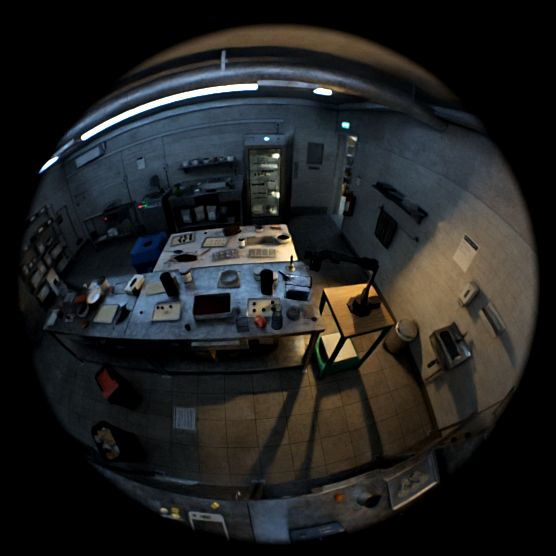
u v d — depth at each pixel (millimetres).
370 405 1760
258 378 2018
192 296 1626
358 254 3465
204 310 1490
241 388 1925
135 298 1575
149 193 3461
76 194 3049
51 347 1737
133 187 3568
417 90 813
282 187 3559
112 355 1794
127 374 1843
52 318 1239
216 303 1545
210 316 1449
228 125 3117
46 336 1839
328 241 3919
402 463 690
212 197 4223
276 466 1334
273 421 1682
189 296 1625
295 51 676
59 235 2626
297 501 601
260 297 1626
